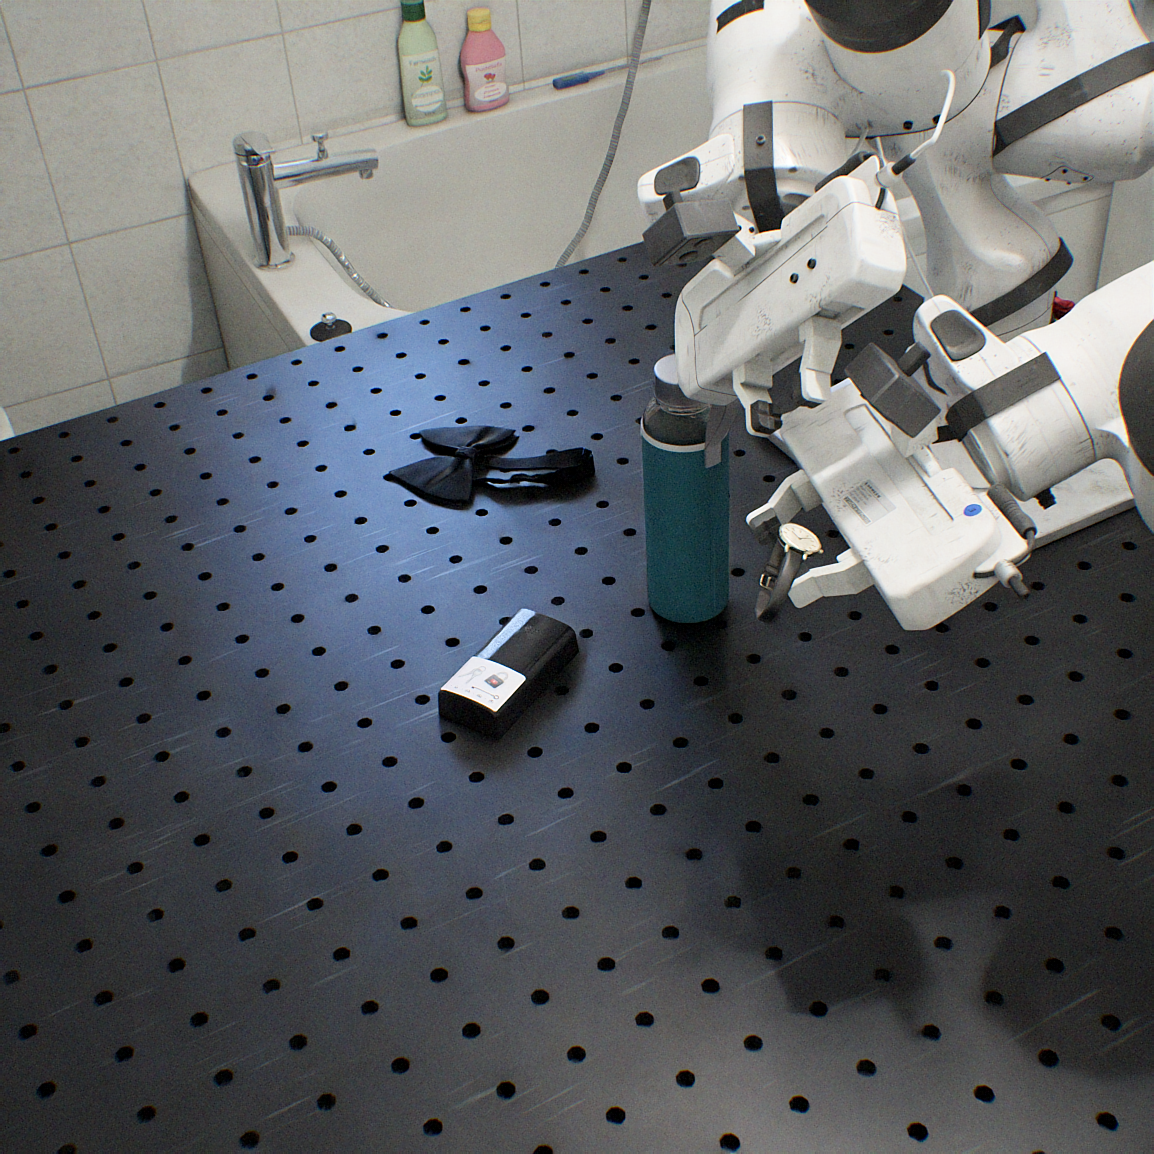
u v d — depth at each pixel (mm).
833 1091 995
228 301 2556
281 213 2227
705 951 1084
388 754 1250
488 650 1295
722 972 1069
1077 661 1285
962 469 1446
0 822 1219
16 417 2642
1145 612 1327
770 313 973
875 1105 986
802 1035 1028
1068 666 1281
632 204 2856
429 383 1678
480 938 1104
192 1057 1043
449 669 1323
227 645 1365
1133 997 1036
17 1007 1083
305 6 2480
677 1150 970
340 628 1373
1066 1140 961
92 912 1144
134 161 2495
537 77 2722
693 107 2812
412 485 1525
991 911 1096
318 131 2200
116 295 2602
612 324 1751
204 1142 994
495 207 2736
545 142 2718
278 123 2564
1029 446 908
